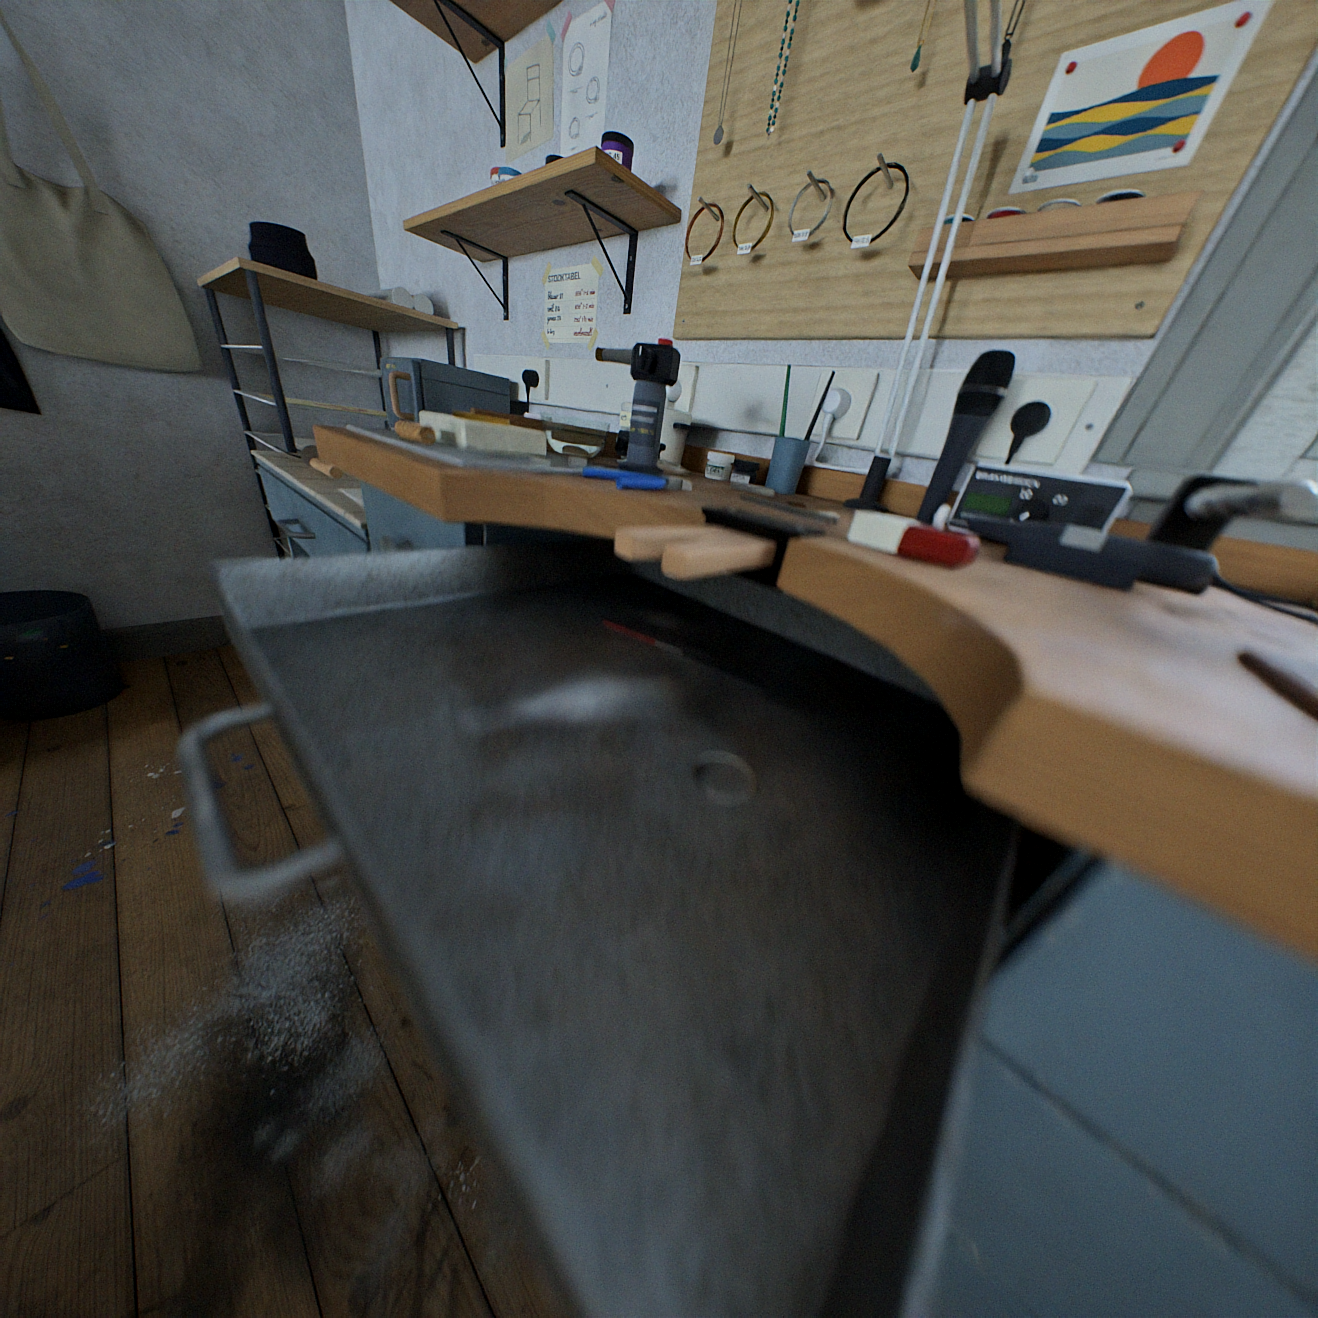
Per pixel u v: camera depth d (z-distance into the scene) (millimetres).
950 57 502
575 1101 118
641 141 790
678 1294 94
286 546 1722
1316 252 389
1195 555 299
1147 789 113
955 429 501
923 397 583
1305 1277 148
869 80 554
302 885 945
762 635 446
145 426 1351
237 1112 643
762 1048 135
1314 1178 140
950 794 261
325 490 761
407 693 269
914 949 171
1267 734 119
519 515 378
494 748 237
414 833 183
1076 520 413
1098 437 488
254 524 1627
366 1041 735
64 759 1137
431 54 1094
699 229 747
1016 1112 201
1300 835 98
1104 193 456
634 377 526
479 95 1023
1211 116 403
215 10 1144
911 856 213
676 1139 114
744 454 771
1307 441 488
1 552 1263
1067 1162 191
